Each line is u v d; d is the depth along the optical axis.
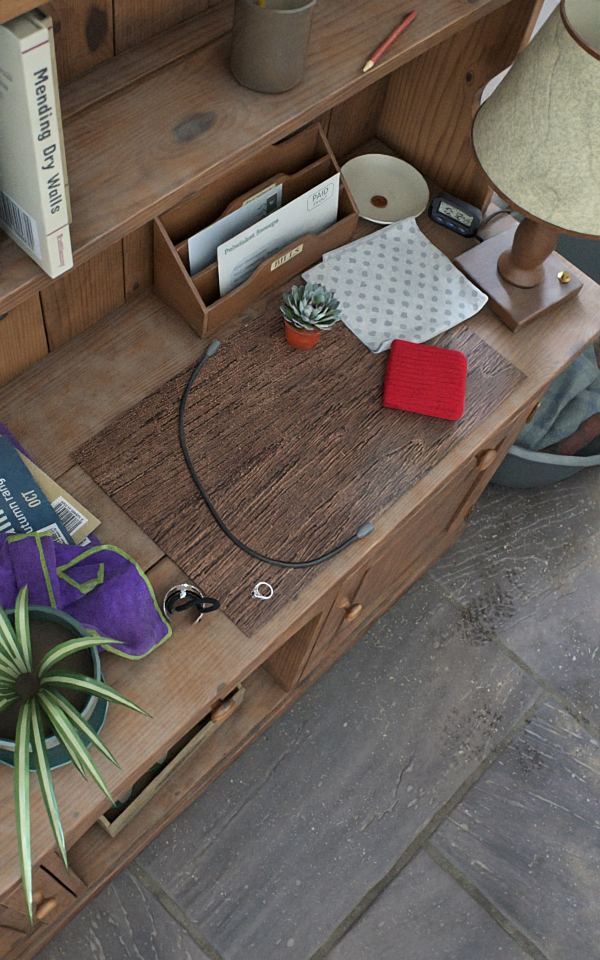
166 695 1.019
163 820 1.683
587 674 2.006
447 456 1.208
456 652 1.995
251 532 1.121
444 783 1.860
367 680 1.944
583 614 2.073
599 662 2.023
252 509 1.136
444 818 1.829
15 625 0.862
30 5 0.575
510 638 2.026
